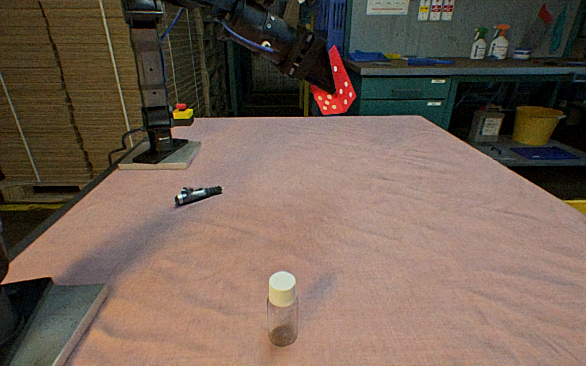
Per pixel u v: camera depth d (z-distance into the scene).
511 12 2.341
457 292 0.465
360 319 0.422
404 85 1.907
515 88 4.423
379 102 1.947
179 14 0.795
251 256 0.539
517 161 2.180
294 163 0.911
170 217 0.651
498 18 2.356
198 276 0.496
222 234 0.597
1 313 0.352
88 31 1.718
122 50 1.771
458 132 2.397
